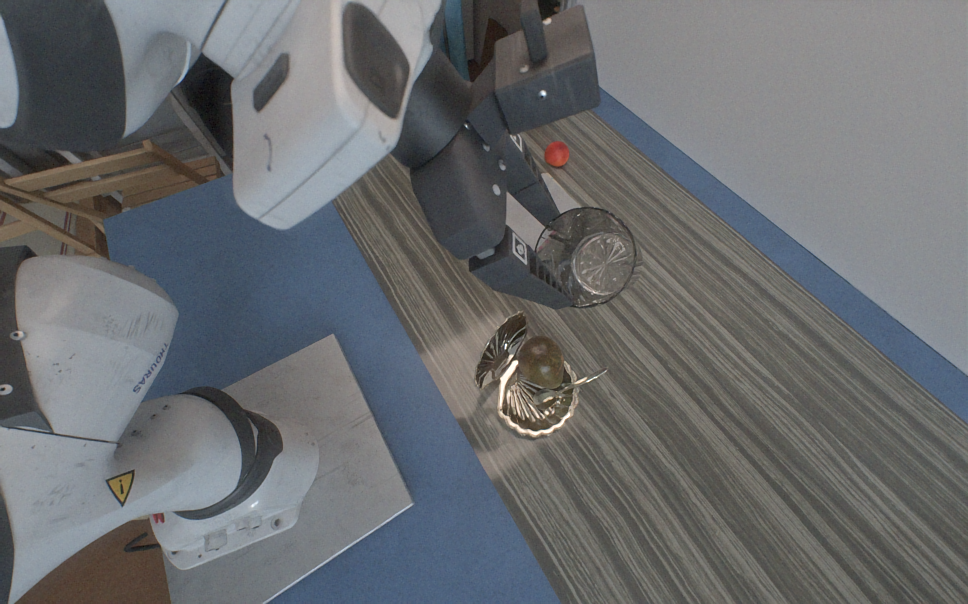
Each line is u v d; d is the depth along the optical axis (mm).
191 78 1597
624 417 590
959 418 595
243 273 716
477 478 549
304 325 665
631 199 814
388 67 111
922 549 510
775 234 775
